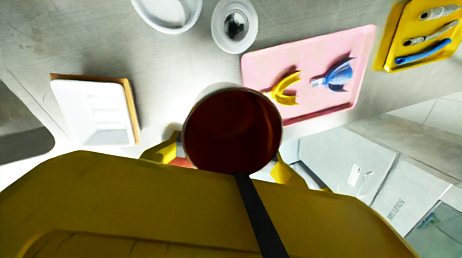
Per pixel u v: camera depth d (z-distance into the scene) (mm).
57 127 259
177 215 63
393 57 312
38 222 51
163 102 277
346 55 303
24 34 198
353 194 1059
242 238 61
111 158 79
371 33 281
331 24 271
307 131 386
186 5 211
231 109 180
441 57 342
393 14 286
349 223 79
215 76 273
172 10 213
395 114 912
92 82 197
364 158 904
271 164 127
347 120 397
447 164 631
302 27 264
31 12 189
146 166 79
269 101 99
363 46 299
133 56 233
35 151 294
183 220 62
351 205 90
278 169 124
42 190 59
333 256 64
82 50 217
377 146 812
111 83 203
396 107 412
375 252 70
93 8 199
